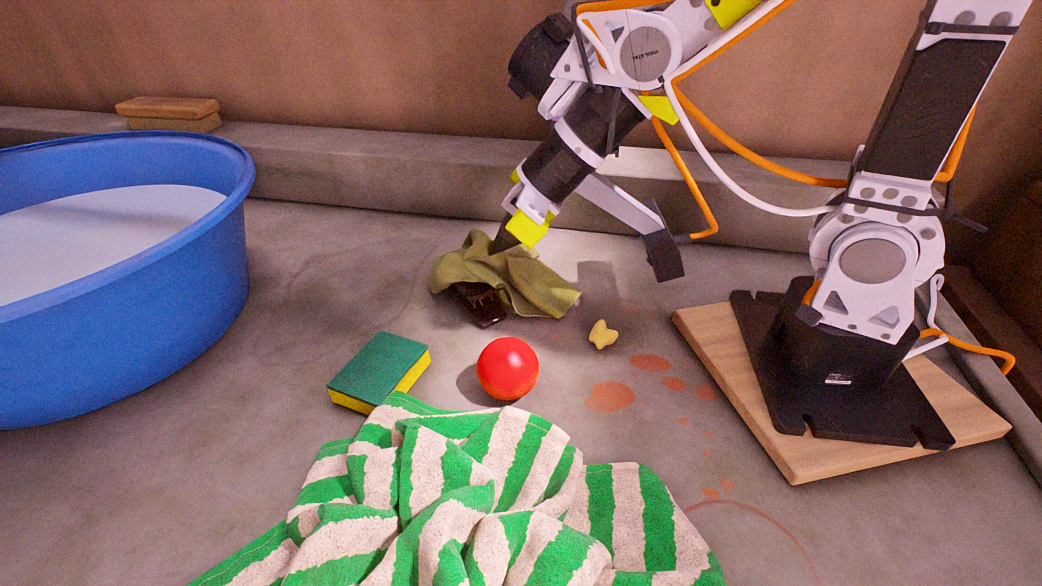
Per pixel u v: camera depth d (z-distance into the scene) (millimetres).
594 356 461
